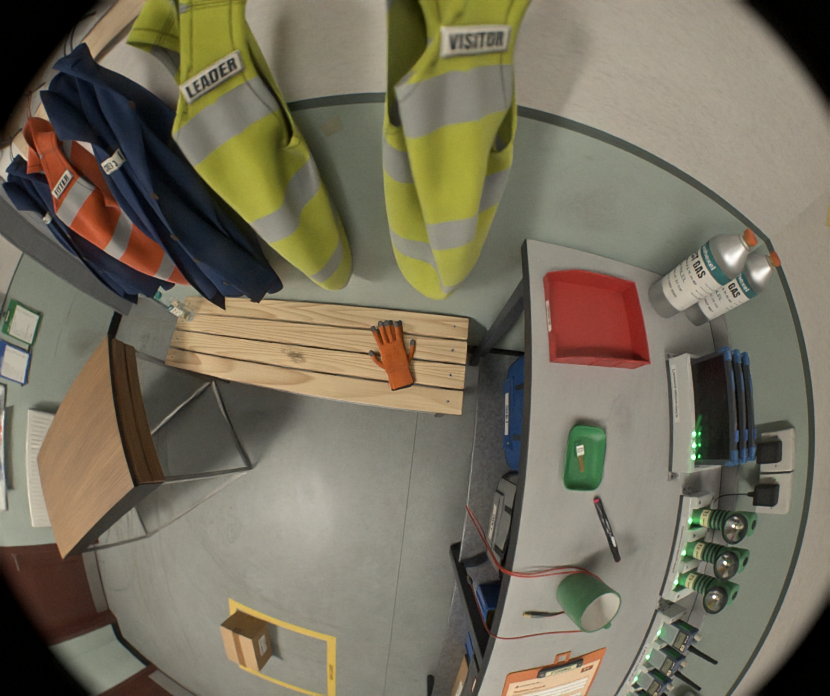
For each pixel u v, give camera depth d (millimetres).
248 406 1286
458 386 883
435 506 1170
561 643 286
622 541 347
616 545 336
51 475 386
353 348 916
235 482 1164
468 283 768
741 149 155
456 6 92
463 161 231
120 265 476
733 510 293
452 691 669
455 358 910
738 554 169
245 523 1101
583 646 277
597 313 466
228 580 980
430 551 1103
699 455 321
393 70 191
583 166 339
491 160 277
